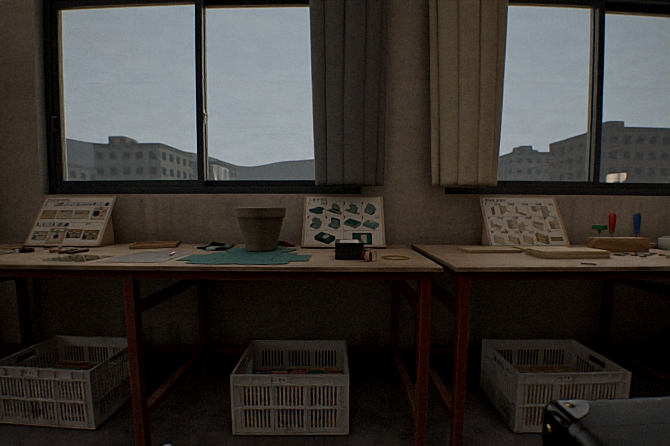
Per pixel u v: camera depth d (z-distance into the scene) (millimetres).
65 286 1845
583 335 1856
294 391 1420
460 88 1566
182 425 1368
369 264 1148
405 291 1407
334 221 1656
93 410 1304
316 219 1661
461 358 1156
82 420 1316
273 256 1311
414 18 1716
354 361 1872
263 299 1846
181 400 1551
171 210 1806
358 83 1553
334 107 1575
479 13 1530
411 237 1813
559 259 1254
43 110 1807
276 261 1190
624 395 1296
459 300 1141
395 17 1717
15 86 1752
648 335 1855
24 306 1771
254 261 1188
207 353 1781
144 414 1193
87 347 1645
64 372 1300
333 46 1549
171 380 1426
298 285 1838
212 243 1662
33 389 1313
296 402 1308
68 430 1308
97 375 1333
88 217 1670
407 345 1864
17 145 1779
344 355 1554
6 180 1796
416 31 1722
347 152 1578
